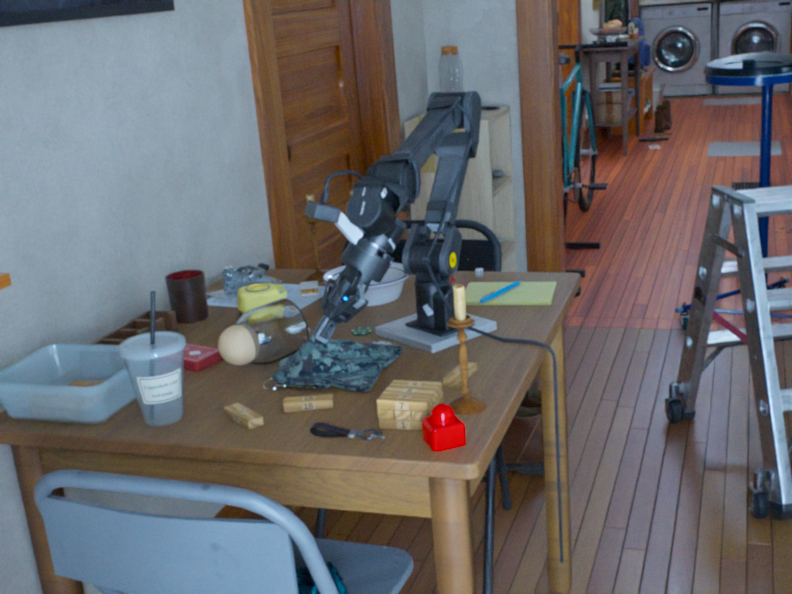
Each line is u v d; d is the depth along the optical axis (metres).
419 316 1.821
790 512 2.487
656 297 4.308
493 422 1.459
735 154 7.271
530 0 3.671
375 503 1.450
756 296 2.512
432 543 2.563
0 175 1.684
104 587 1.487
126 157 2.023
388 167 1.632
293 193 2.991
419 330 1.817
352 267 1.611
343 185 3.359
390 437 1.436
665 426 3.108
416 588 2.378
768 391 2.501
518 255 4.011
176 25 2.187
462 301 1.459
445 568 1.443
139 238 2.073
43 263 1.792
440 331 1.789
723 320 2.817
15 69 1.712
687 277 4.547
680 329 3.915
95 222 1.932
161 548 1.278
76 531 1.333
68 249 1.857
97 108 1.929
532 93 3.775
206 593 1.282
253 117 2.536
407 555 1.669
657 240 5.188
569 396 3.379
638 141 8.114
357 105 3.420
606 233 5.401
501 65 3.795
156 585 1.301
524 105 3.798
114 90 1.980
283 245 2.674
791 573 2.325
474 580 1.478
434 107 1.798
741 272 2.581
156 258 2.135
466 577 1.437
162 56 2.138
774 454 2.504
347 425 1.486
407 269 1.800
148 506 2.129
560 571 2.300
